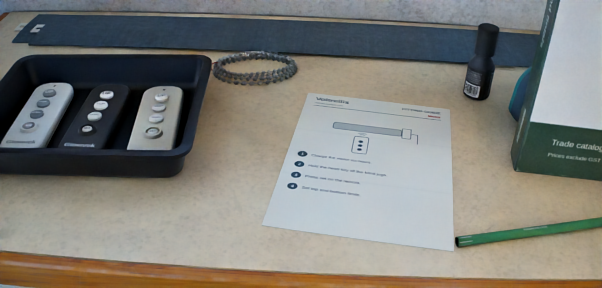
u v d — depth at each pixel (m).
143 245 0.449
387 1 0.795
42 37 0.731
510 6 0.790
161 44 0.721
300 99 0.632
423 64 0.708
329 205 0.494
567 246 0.461
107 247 0.445
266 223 0.474
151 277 0.427
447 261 0.446
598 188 0.523
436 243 0.461
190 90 0.634
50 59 0.622
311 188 0.512
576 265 0.443
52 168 0.502
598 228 0.478
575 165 0.526
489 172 0.538
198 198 0.497
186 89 0.636
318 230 0.469
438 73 0.691
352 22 0.802
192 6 0.807
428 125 0.598
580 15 0.450
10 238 0.447
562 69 0.477
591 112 0.494
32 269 0.429
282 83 0.659
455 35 0.769
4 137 0.533
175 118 0.567
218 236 0.461
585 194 0.515
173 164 0.501
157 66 0.629
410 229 0.473
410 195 0.508
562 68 0.477
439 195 0.509
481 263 0.445
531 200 0.507
